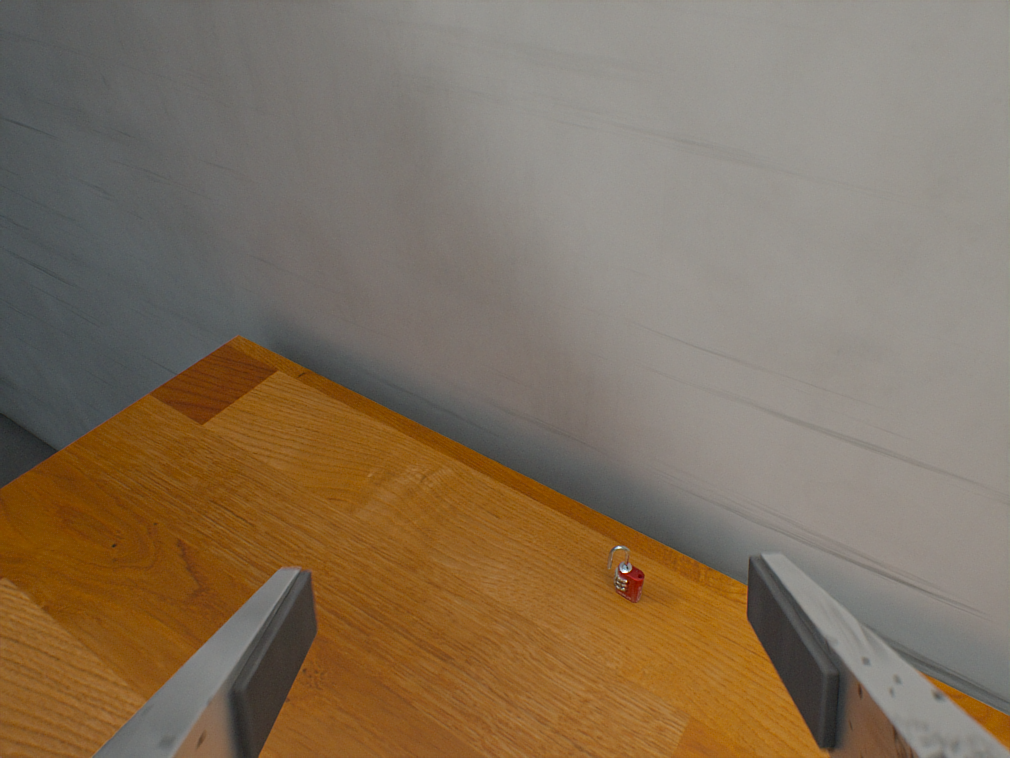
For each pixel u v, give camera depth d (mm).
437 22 431
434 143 488
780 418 459
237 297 773
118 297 958
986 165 317
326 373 761
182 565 541
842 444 444
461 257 538
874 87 323
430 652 485
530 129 438
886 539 469
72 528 569
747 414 472
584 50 389
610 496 608
